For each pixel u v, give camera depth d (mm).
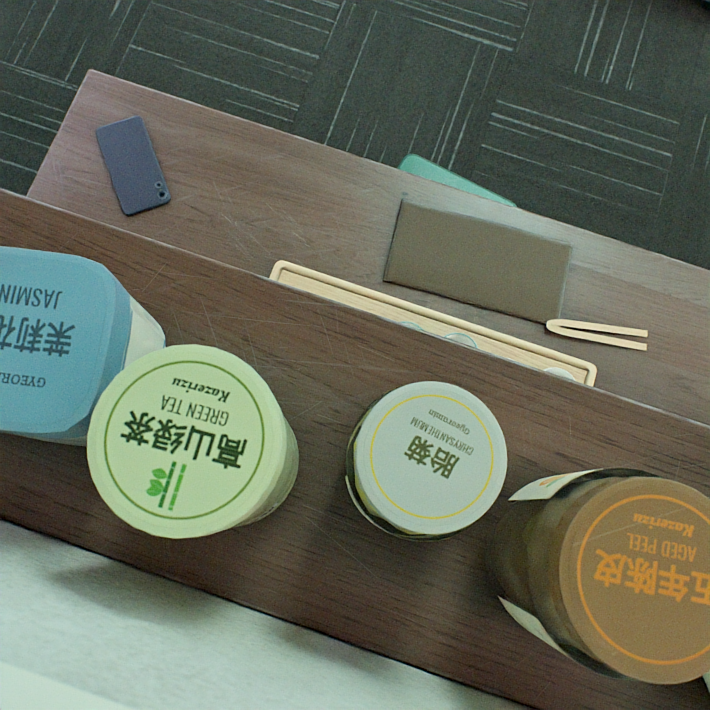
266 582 440
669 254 1913
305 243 1147
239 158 1177
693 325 1136
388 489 335
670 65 2046
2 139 1927
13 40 1996
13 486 448
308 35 2030
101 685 224
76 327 358
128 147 1167
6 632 243
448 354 476
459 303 1132
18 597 290
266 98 1981
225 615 395
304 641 399
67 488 449
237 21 2033
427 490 336
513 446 464
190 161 1173
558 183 1950
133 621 315
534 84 2018
